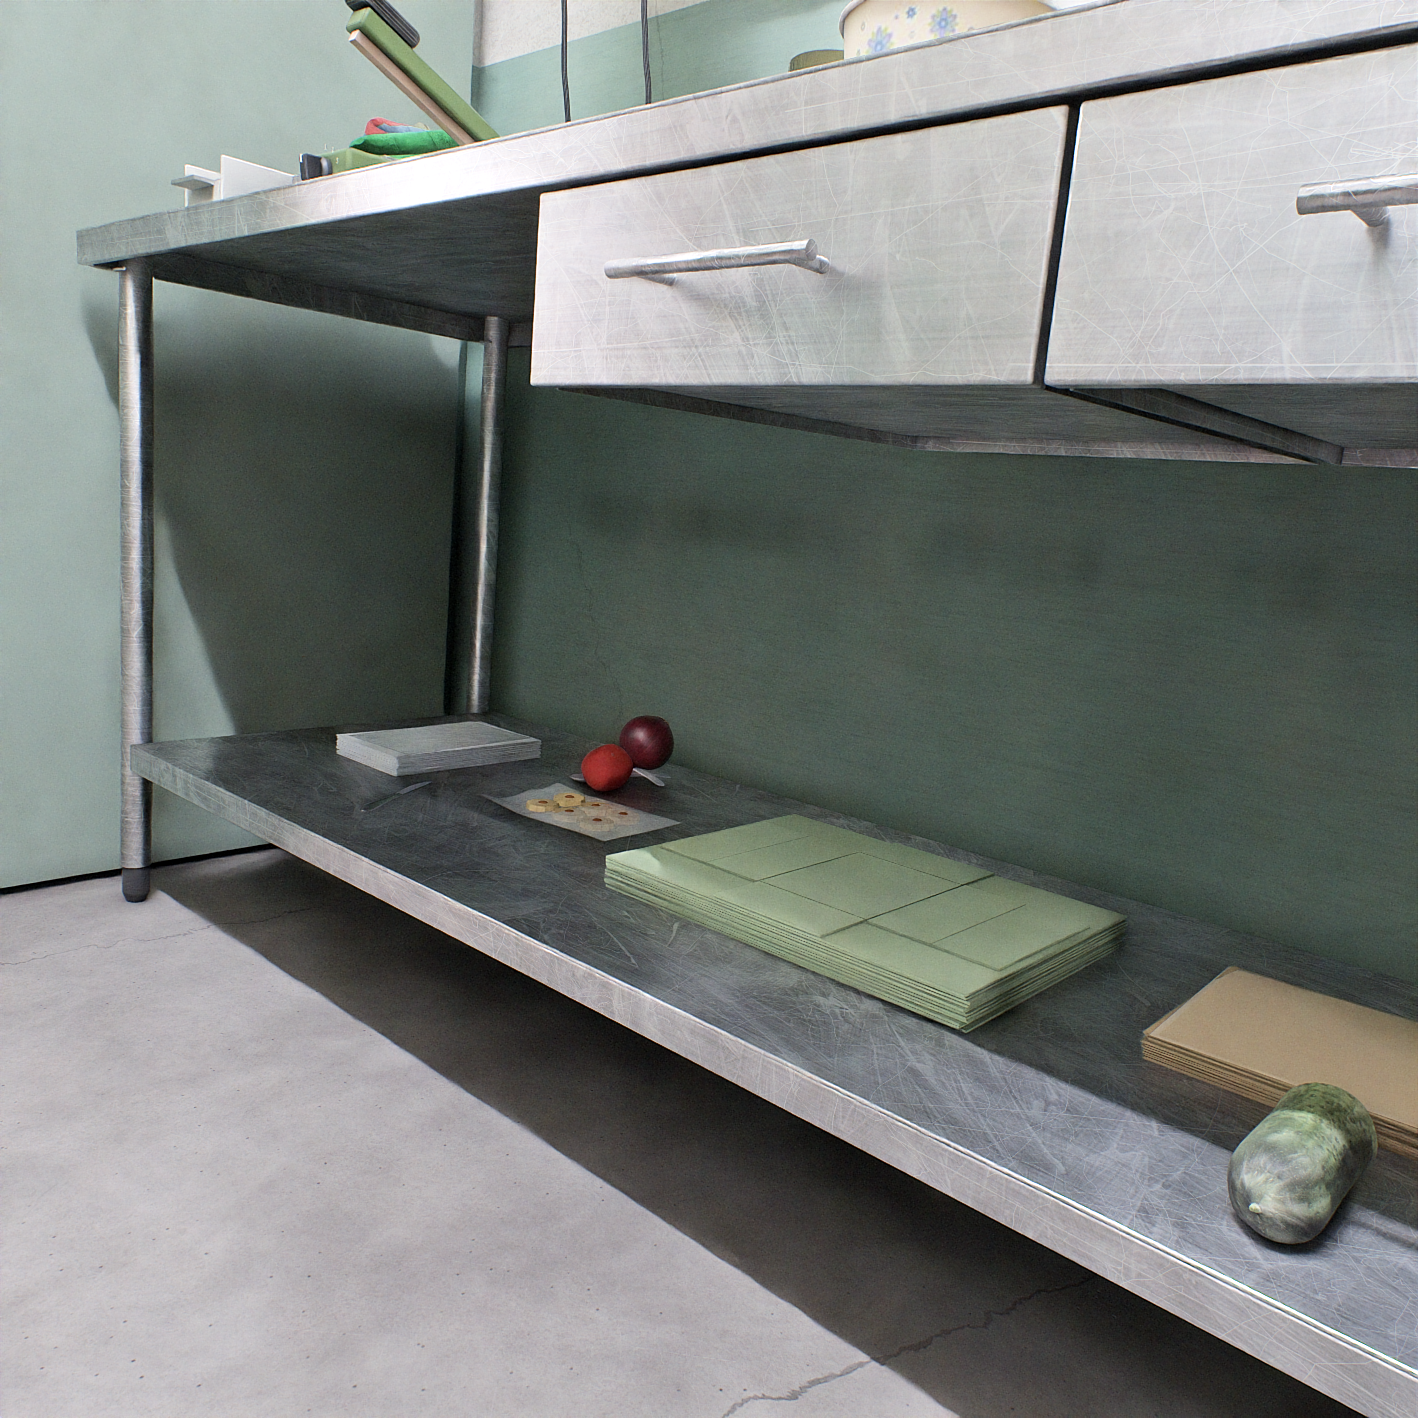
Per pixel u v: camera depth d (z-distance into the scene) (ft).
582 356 2.796
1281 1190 2.064
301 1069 3.848
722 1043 2.760
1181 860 4.029
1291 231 1.745
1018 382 2.053
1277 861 3.820
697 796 4.915
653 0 5.395
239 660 5.682
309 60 5.430
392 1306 2.795
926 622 4.643
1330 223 1.710
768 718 5.225
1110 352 1.938
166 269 4.937
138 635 4.934
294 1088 3.728
